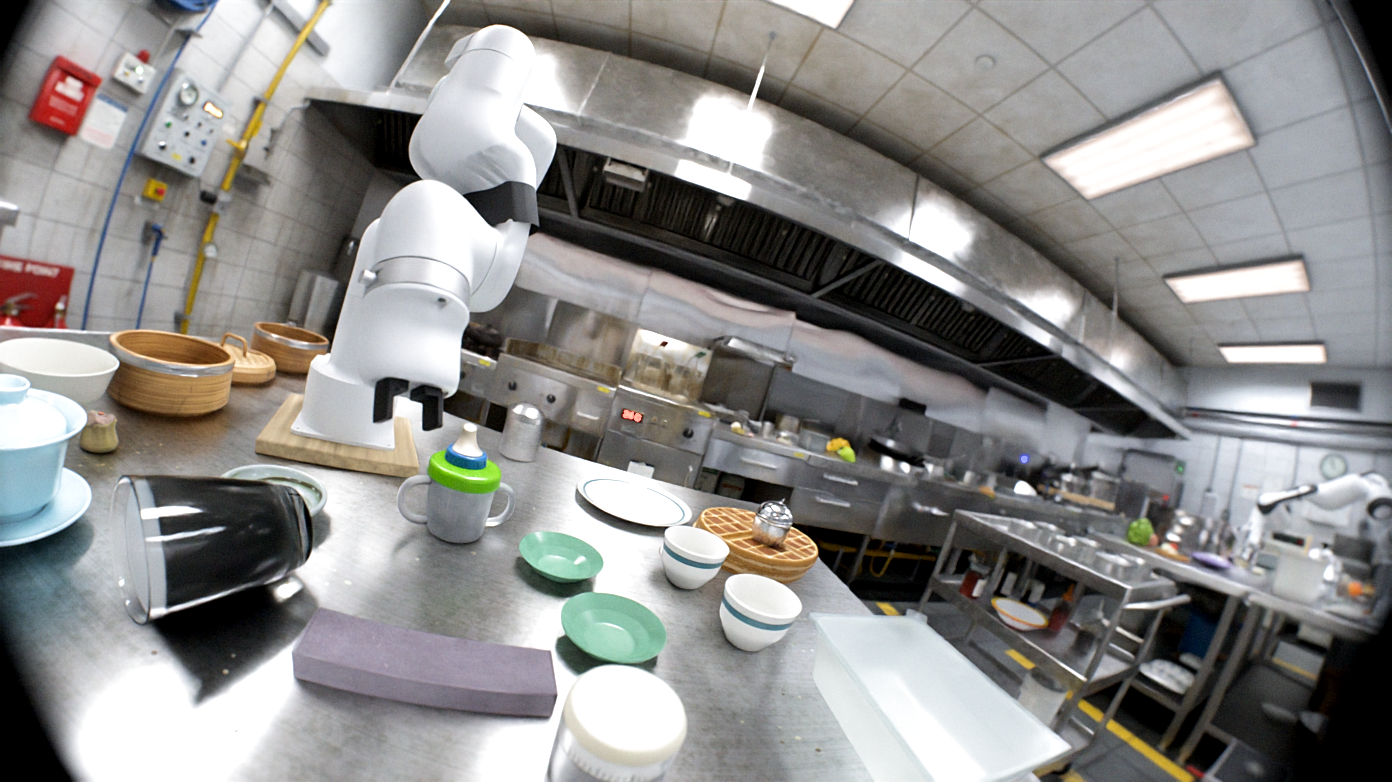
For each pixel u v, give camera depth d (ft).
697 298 9.442
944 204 8.339
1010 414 10.867
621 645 0.828
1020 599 3.500
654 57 8.094
